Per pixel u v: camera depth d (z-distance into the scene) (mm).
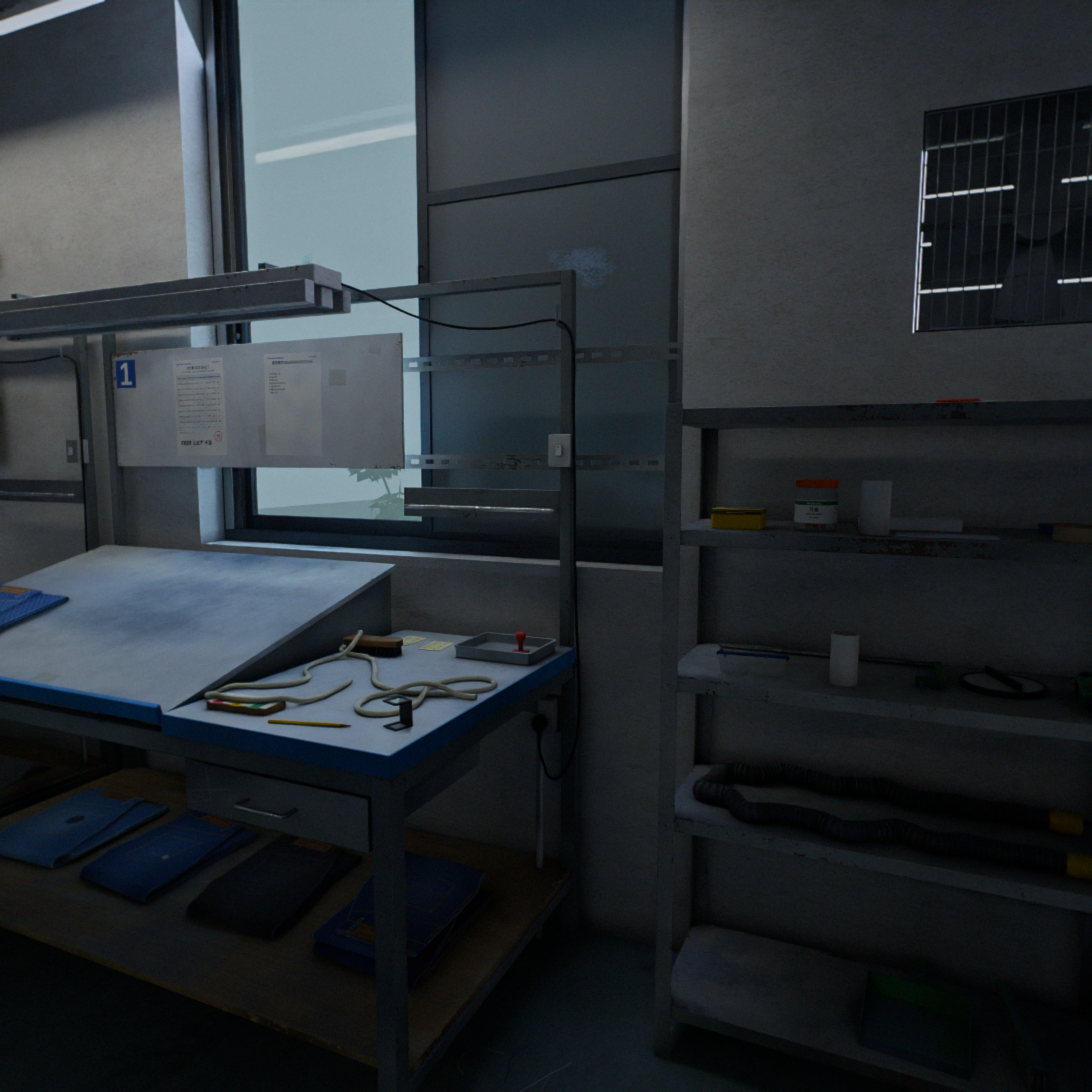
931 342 1685
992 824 1619
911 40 1644
